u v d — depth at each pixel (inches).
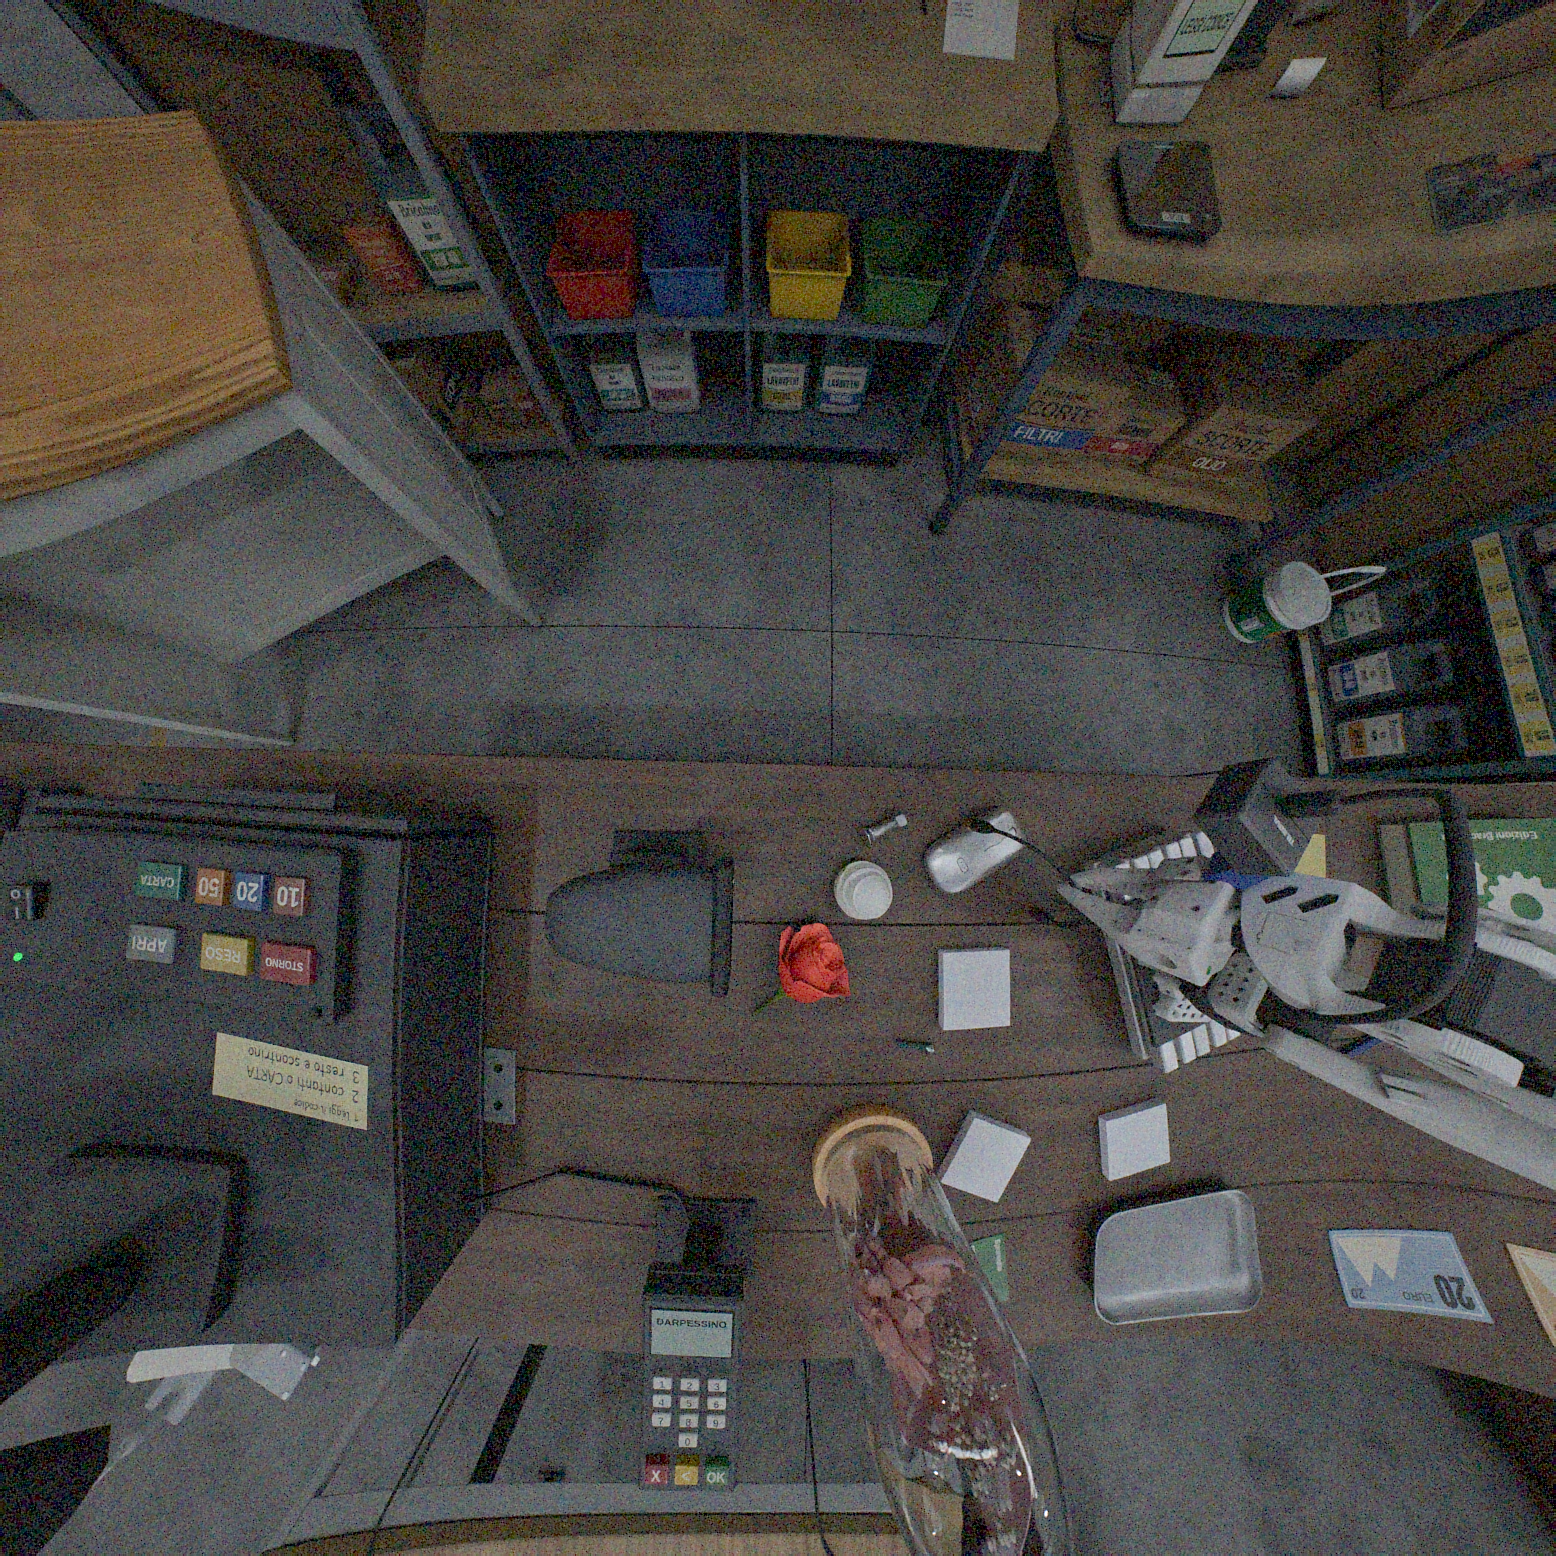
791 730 53.22
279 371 19.64
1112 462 49.86
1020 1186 13.14
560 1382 42.91
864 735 53.19
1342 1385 43.21
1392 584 42.62
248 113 31.07
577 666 54.11
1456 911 3.72
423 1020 10.88
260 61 29.15
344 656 54.27
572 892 7.84
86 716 53.13
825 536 56.49
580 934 7.66
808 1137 13.41
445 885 12.01
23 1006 9.60
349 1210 9.07
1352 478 52.71
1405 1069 13.51
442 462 40.46
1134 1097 13.50
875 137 23.73
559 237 34.88
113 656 34.83
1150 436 45.04
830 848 14.59
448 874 12.14
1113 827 14.71
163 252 20.43
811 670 54.17
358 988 9.81
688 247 38.29
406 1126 9.90
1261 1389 43.00
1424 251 23.45
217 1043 9.53
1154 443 45.89
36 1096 9.32
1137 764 52.94
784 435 53.29
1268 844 5.55
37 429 18.92
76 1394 42.75
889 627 54.94
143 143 21.30
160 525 30.27
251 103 30.67
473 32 22.90
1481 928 4.43
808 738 53.11
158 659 38.53
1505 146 24.25
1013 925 14.30
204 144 21.40
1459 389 44.70
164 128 21.46
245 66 29.41
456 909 12.48
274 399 20.71
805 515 56.87
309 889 9.38
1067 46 25.75
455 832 12.99
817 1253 12.87
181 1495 41.59
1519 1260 12.74
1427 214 23.79
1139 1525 41.36
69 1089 9.34
